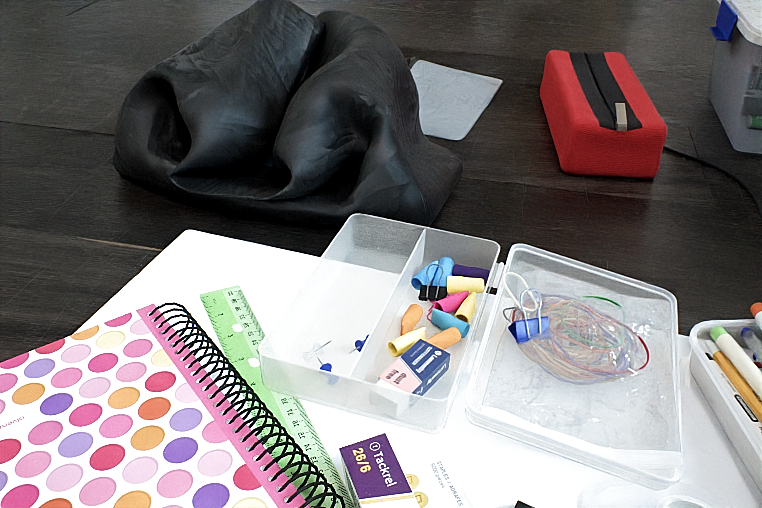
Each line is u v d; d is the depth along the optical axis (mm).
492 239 612
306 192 590
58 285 541
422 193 601
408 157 657
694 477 401
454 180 684
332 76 589
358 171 629
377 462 359
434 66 935
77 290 537
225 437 379
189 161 591
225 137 599
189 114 592
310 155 578
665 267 584
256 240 601
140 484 355
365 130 605
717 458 413
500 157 743
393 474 353
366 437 419
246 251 577
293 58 668
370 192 582
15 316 510
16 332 496
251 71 627
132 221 621
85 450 375
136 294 526
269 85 642
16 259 568
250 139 615
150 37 1041
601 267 581
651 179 712
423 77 892
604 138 688
